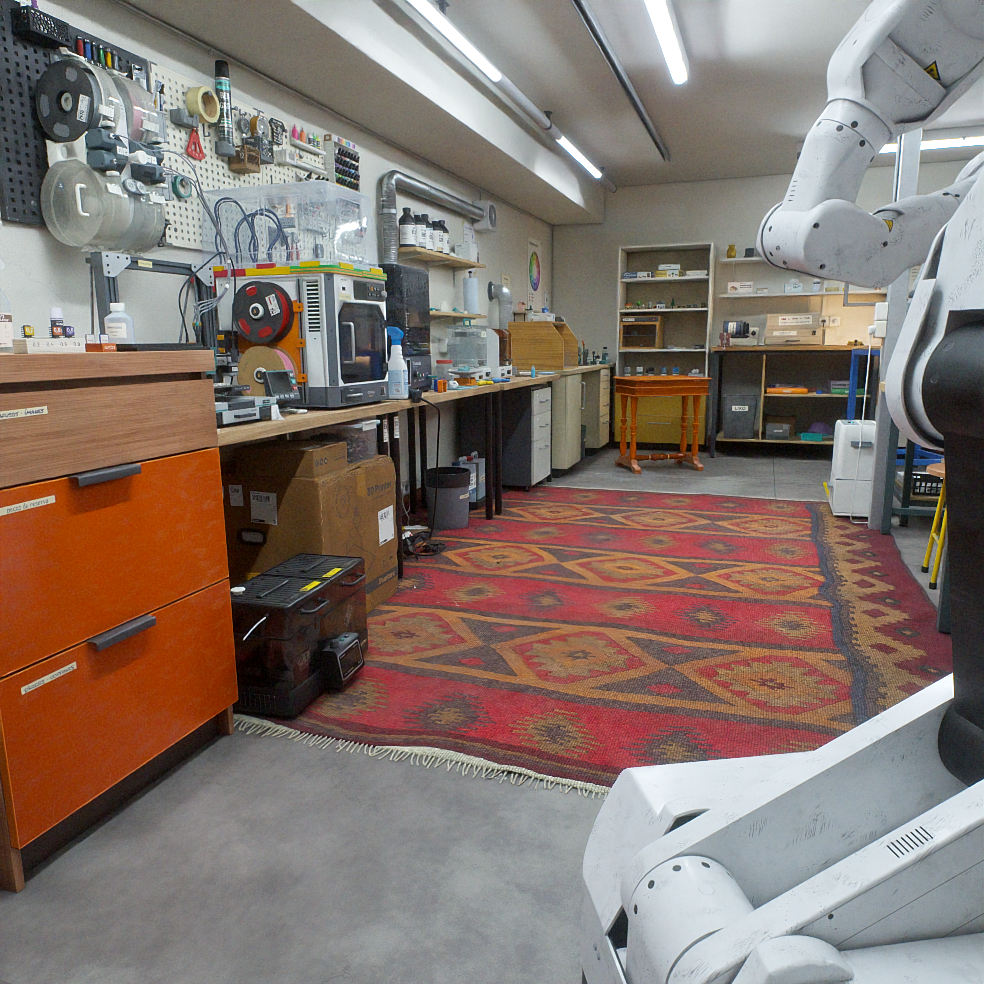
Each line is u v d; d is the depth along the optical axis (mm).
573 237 6979
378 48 2870
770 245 1017
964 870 750
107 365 1464
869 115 914
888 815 915
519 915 1301
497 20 3235
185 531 1692
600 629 2567
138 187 2101
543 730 1900
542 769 1730
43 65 2078
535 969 1189
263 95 3003
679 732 1887
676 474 5529
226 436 1988
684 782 1024
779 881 909
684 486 5076
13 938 1262
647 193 6698
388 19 2930
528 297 6437
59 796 1416
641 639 2474
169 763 1754
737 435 6224
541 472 5031
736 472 5587
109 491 1488
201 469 1730
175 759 1772
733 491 4893
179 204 2580
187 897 1351
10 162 2003
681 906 813
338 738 1881
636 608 2764
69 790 1437
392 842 1494
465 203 4778
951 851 744
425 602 2852
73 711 1436
